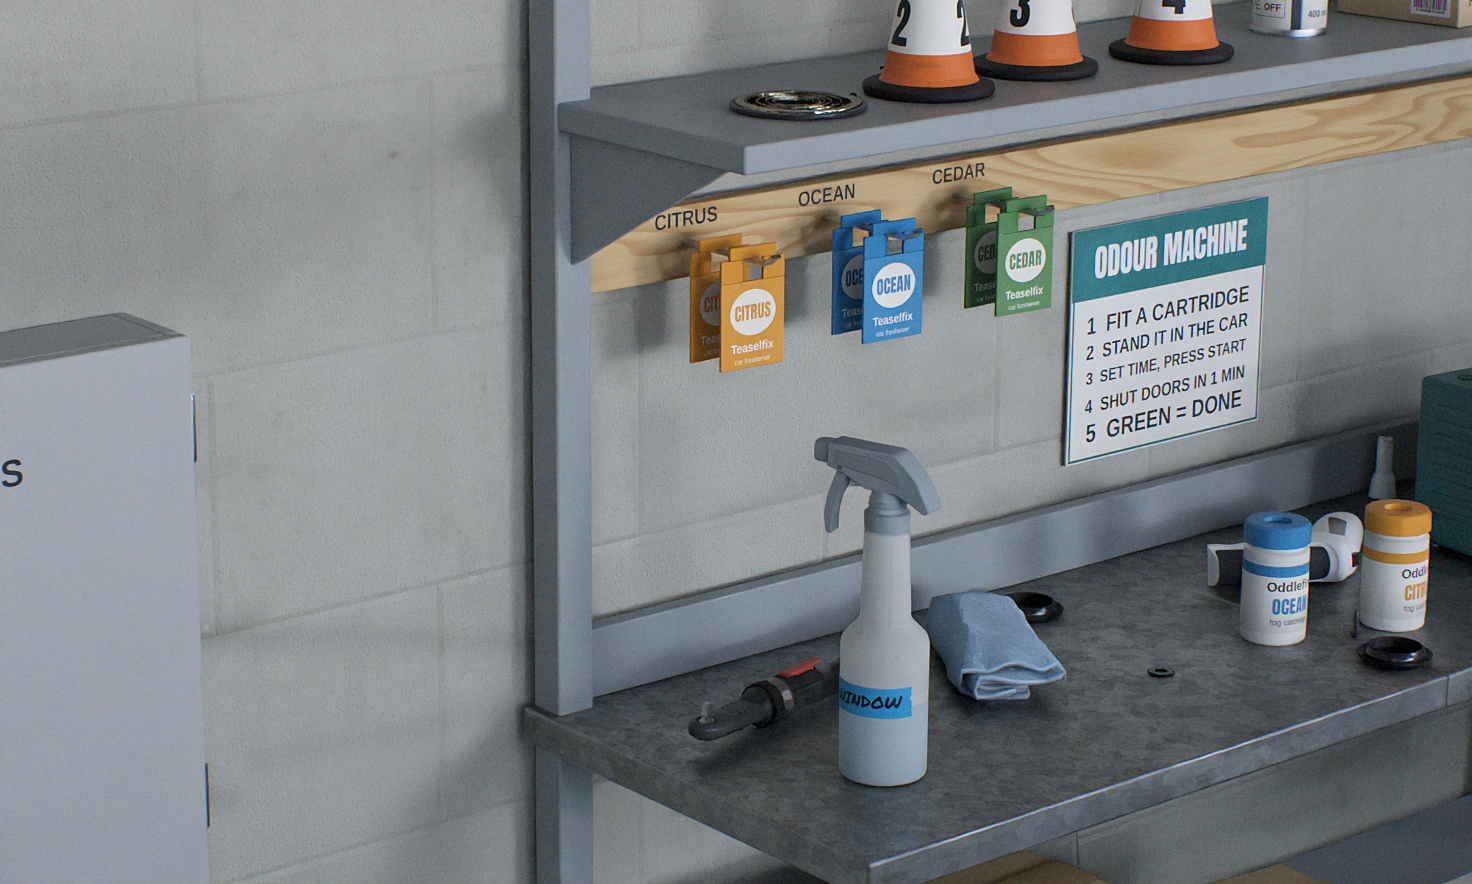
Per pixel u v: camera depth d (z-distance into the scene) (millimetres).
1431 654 2919
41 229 2441
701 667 2888
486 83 2662
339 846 2725
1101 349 3158
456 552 2738
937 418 3052
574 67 2653
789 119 2582
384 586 2699
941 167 2942
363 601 2692
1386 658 2898
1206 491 3254
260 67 2529
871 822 2564
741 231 2813
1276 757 2761
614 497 2831
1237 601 3071
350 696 2701
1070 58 2773
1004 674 2809
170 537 2452
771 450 2933
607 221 2644
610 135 2604
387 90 2604
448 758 2777
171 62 2480
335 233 2601
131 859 2487
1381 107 3298
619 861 2919
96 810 2460
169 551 2453
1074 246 3106
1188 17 2839
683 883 2972
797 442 2950
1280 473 3318
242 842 2663
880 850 2512
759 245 2715
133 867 2490
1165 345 3212
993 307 3068
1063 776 2657
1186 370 3238
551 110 2654
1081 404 3156
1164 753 2706
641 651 2841
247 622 2623
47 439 2371
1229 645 2956
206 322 2545
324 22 2556
